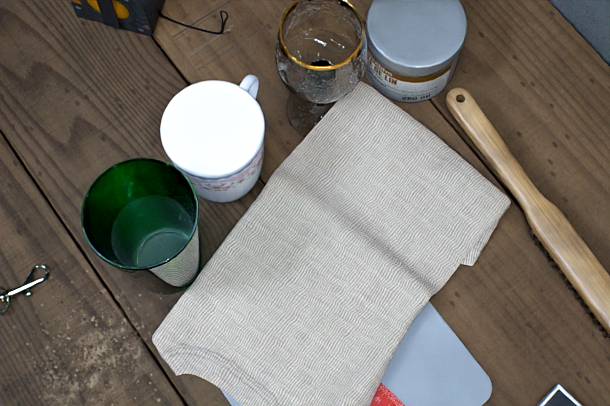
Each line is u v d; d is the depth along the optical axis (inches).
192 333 31.97
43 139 34.71
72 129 34.83
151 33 35.75
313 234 32.82
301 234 32.93
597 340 32.26
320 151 34.12
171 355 31.86
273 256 32.78
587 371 31.91
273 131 34.79
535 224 32.17
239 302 32.18
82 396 31.63
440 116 34.98
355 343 31.64
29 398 31.65
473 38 36.05
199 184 30.65
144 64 35.70
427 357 31.91
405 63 32.36
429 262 32.87
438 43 32.63
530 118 34.96
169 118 30.14
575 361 32.02
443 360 31.87
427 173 33.60
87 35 36.11
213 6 36.50
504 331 32.36
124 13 34.76
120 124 34.90
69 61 35.75
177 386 31.79
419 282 31.93
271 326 31.84
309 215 32.93
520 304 32.67
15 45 35.97
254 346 31.72
